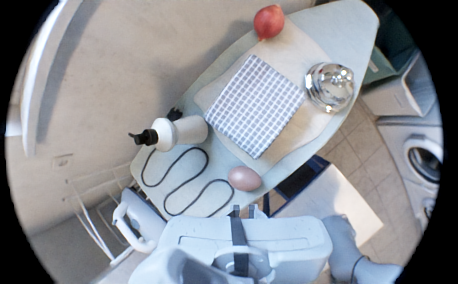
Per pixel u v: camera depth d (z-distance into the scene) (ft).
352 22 0.787
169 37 1.209
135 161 1.520
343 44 0.854
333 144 3.422
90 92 1.040
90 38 0.685
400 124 2.103
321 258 0.325
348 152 3.320
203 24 1.325
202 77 1.201
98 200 3.037
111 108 1.411
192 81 2.197
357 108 3.109
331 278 3.746
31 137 0.631
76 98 0.955
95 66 0.894
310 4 2.046
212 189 1.303
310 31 0.914
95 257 2.305
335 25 0.841
